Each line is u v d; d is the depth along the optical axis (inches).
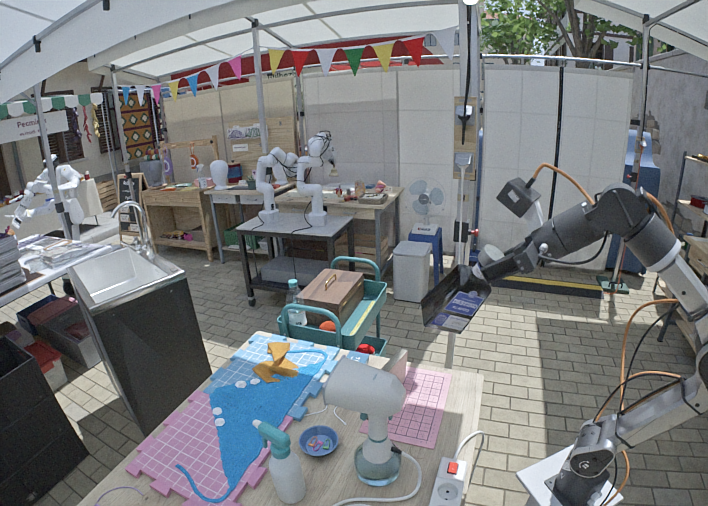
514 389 73.57
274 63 102.35
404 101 117.81
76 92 219.90
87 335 91.51
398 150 125.40
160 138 305.92
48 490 49.04
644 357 76.10
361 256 117.59
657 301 18.14
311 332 47.71
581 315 97.17
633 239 15.34
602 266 111.00
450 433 31.07
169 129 159.81
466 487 25.61
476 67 82.87
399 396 23.45
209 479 26.73
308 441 31.11
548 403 68.30
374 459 26.01
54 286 133.96
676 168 117.25
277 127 134.81
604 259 109.93
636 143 90.85
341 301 50.70
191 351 61.75
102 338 48.74
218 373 39.79
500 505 49.18
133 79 138.96
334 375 24.58
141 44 103.70
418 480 25.95
